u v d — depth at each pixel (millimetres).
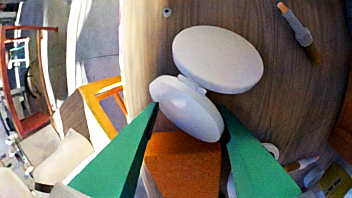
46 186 164
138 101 110
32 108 1631
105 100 1142
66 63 1073
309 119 87
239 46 62
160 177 94
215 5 72
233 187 87
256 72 52
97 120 324
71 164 274
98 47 957
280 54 75
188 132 95
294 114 89
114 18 846
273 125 97
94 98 345
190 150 82
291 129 95
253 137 54
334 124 78
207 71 51
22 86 1504
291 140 99
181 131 110
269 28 70
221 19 76
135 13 83
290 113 90
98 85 379
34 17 895
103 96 790
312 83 74
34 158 709
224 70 51
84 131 351
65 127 373
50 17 885
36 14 875
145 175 150
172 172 88
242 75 50
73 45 984
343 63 51
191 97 51
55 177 204
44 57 1105
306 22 57
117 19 847
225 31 70
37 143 793
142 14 83
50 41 1005
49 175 191
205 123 60
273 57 77
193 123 72
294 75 77
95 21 870
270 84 85
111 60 984
